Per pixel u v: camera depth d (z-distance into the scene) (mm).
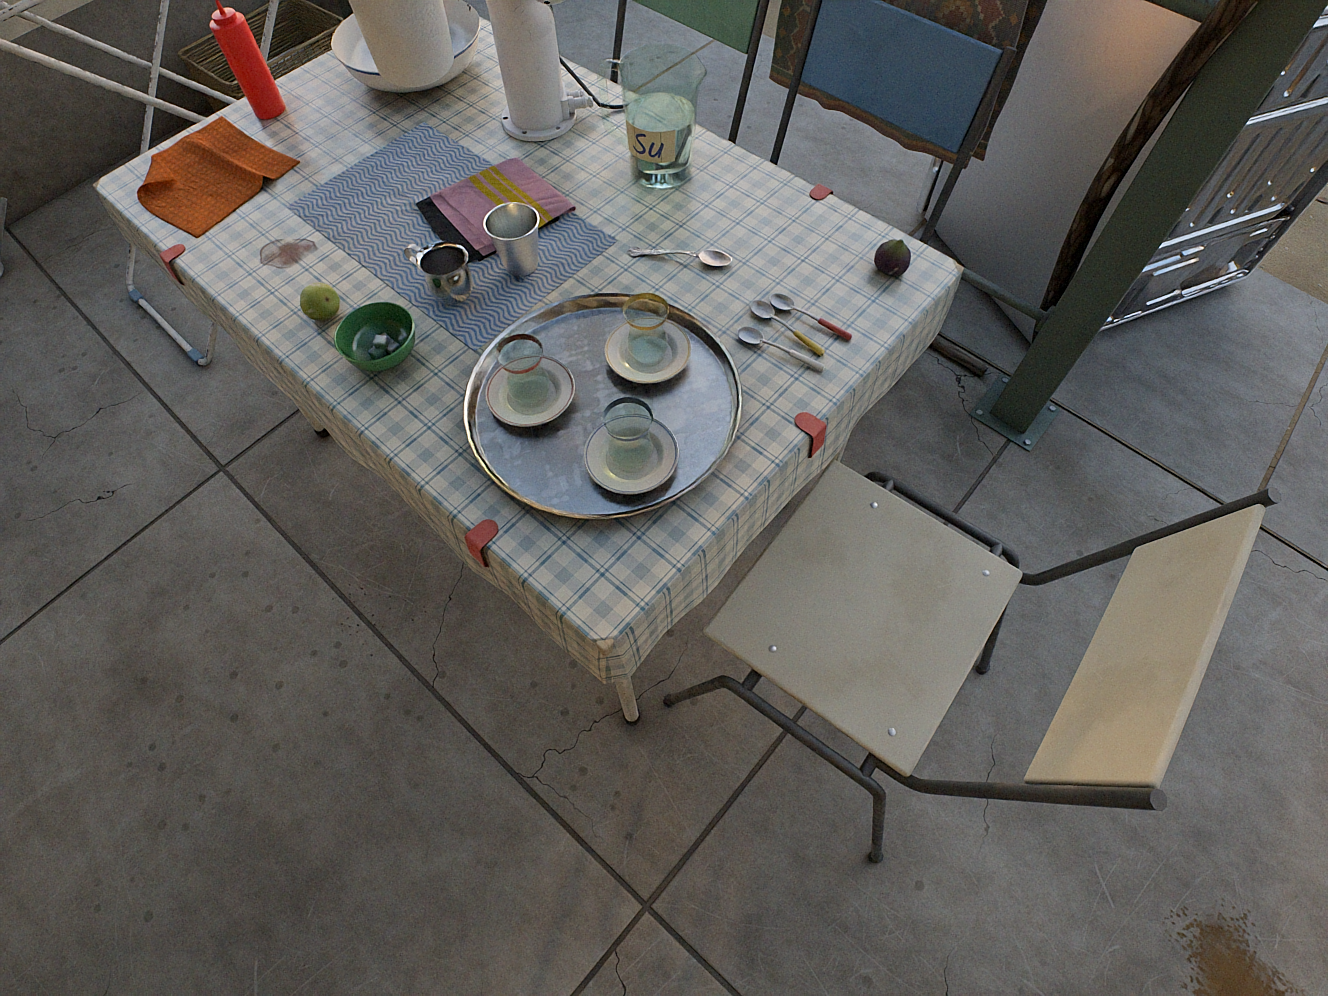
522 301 994
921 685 1025
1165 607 763
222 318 1033
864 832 1339
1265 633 1513
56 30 1579
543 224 1056
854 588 1099
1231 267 1929
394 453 876
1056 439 1763
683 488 844
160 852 1327
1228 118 1039
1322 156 1592
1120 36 1329
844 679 1031
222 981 1224
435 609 1566
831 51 1337
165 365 1912
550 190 1085
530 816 1360
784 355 943
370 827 1351
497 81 1257
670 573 795
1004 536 1635
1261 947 1226
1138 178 1188
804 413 895
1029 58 1547
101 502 1705
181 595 1585
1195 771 1378
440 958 1244
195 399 1854
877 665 1040
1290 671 1471
